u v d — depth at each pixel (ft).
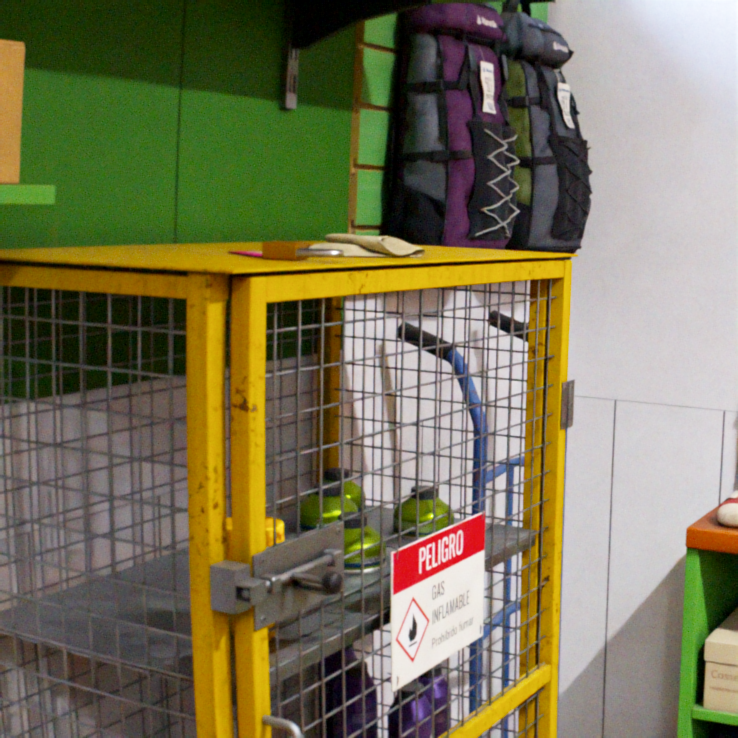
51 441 4.847
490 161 7.022
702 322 8.992
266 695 4.000
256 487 3.886
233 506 3.885
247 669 3.940
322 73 6.423
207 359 3.757
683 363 9.064
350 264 4.282
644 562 9.311
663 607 9.306
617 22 8.943
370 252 4.918
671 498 9.198
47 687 4.751
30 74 4.499
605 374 9.246
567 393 6.237
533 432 5.988
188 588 4.966
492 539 5.652
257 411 3.862
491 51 7.317
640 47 8.913
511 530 6.271
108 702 5.252
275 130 6.091
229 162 5.771
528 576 6.077
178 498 5.665
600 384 9.265
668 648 9.329
